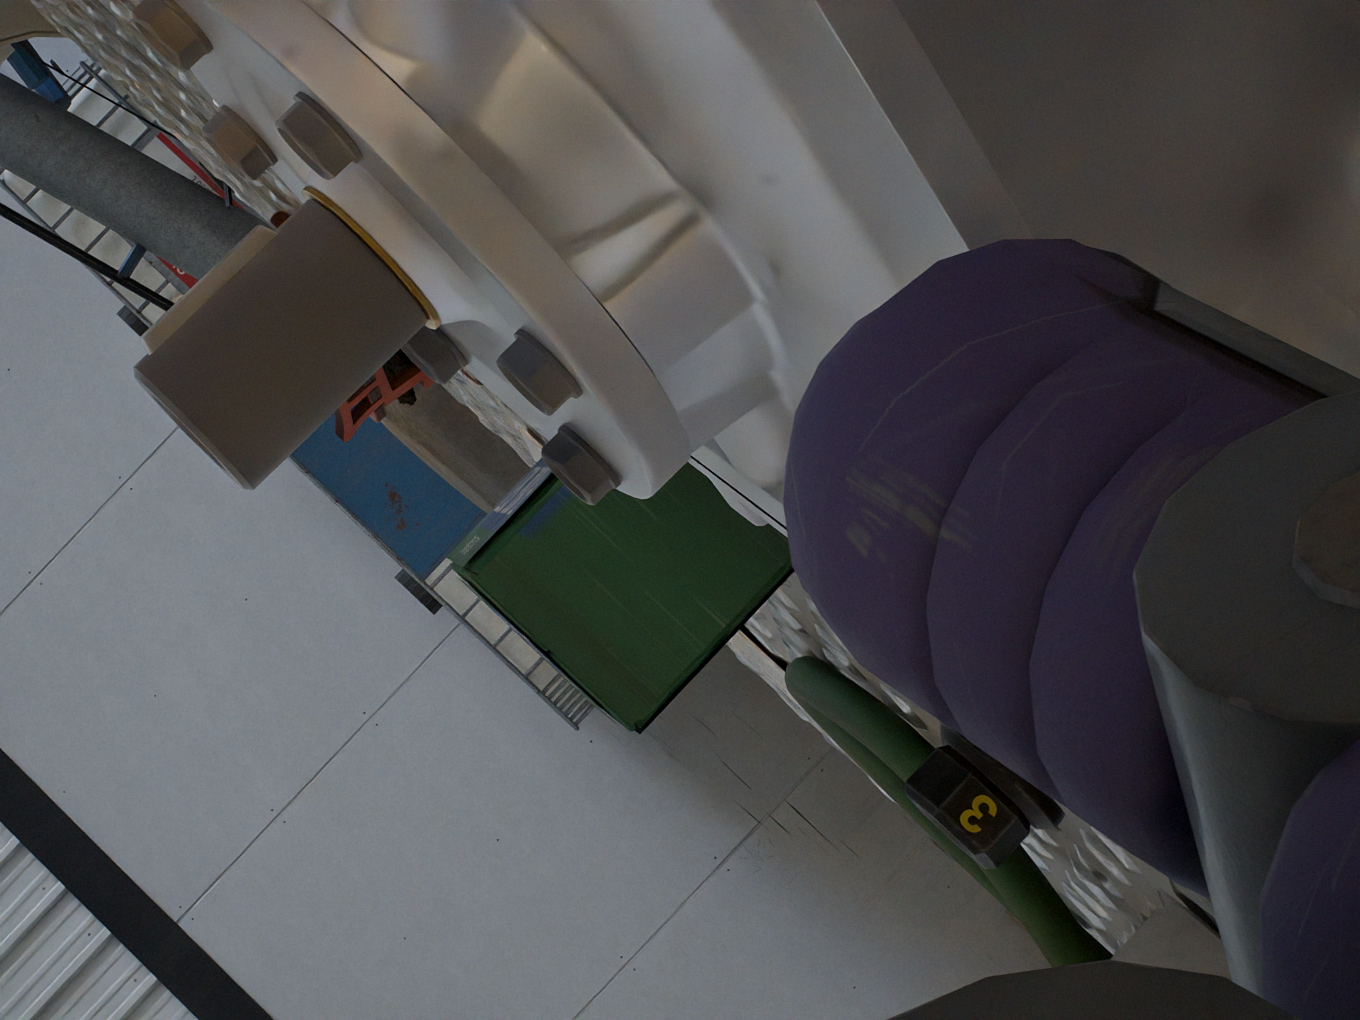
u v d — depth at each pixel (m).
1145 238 0.309
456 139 0.307
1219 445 0.120
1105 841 0.974
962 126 0.272
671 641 0.921
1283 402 0.122
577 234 0.311
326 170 0.307
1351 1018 0.102
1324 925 0.104
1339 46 0.313
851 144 0.282
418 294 0.331
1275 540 0.114
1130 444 0.122
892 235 0.295
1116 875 1.039
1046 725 0.122
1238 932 0.117
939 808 0.971
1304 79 0.312
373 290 0.330
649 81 0.290
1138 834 0.121
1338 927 0.103
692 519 0.921
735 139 0.292
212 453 0.329
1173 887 0.935
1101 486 0.122
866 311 0.310
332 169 0.307
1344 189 0.322
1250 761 0.109
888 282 0.306
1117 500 0.120
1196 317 0.130
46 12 1.747
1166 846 0.120
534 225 0.310
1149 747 0.118
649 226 0.310
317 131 0.305
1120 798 0.120
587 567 0.918
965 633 0.125
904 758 1.151
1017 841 0.987
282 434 0.331
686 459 0.336
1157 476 0.120
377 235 0.328
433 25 0.300
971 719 0.128
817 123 0.285
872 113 0.269
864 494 0.130
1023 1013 0.099
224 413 0.327
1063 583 0.121
